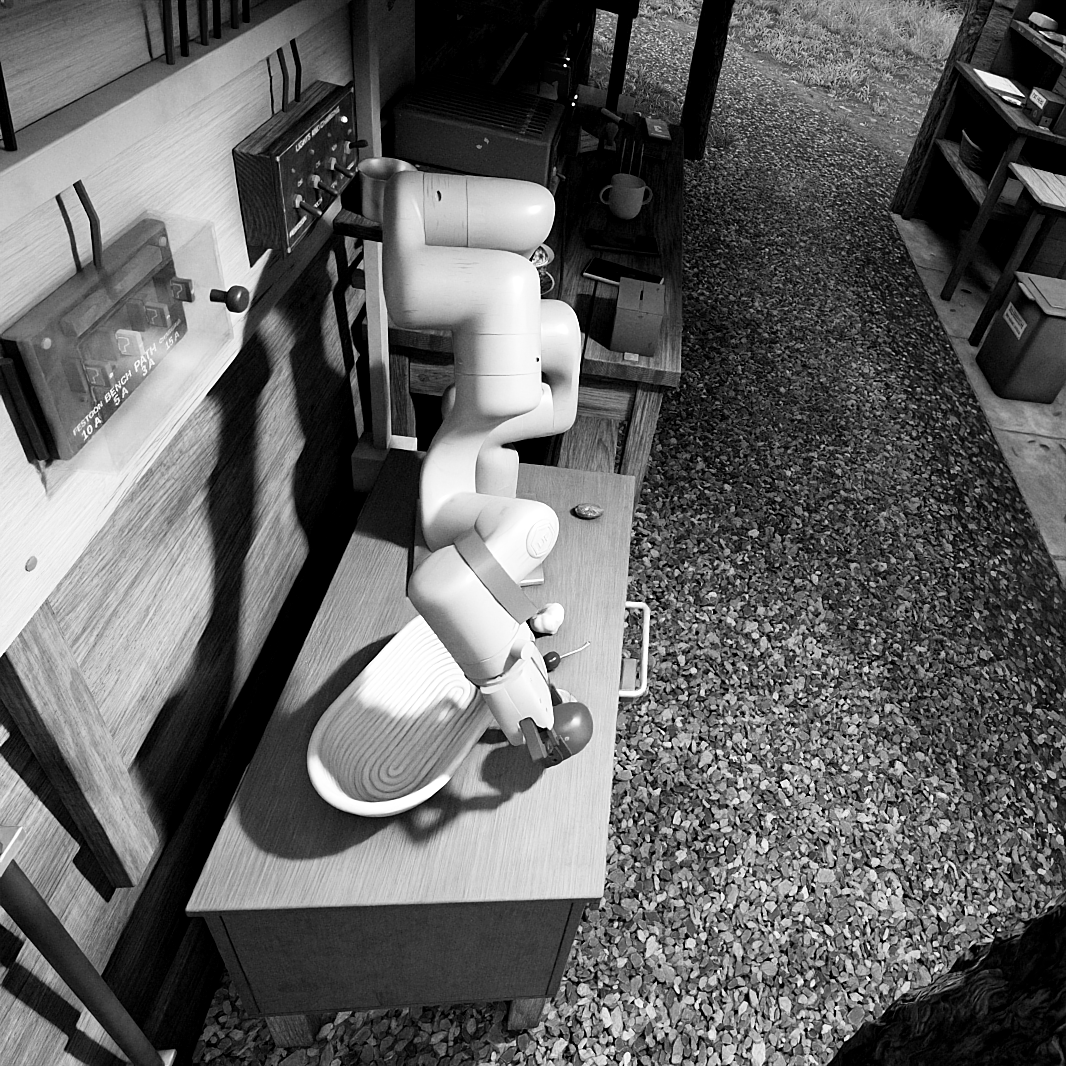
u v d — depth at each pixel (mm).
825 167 4745
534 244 864
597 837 914
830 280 3592
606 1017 1264
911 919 1519
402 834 860
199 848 965
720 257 3433
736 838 1543
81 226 503
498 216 816
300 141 730
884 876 1568
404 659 959
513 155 1093
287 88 729
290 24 701
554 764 872
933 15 10079
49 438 494
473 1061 1178
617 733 1637
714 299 3145
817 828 1598
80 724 622
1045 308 2925
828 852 1568
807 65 6574
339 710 869
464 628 736
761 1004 1342
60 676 586
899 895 1548
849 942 1452
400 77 1121
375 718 919
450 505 804
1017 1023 377
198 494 828
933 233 4395
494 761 947
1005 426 3015
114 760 682
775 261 3563
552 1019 1245
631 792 1550
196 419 784
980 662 2069
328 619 1025
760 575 2080
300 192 749
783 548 2193
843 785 1692
